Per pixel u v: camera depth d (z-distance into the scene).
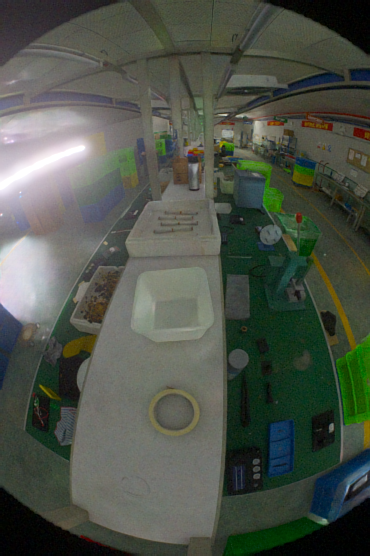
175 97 0.450
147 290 0.432
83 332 0.772
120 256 1.181
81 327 0.732
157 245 0.560
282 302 0.837
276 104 4.172
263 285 0.929
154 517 0.084
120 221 1.564
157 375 0.328
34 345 1.392
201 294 0.422
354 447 0.480
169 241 0.549
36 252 2.743
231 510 0.387
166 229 0.654
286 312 0.809
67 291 1.965
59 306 1.794
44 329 1.554
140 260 0.585
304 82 0.466
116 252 1.217
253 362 0.654
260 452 0.342
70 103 0.585
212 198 0.789
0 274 2.365
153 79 2.291
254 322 0.788
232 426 0.478
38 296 1.911
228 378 0.588
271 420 0.471
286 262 0.687
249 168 3.578
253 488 0.231
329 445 0.311
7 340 1.236
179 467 0.189
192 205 0.787
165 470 0.183
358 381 0.556
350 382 0.621
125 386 0.309
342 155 3.067
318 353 0.632
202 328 0.308
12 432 0.560
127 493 0.129
